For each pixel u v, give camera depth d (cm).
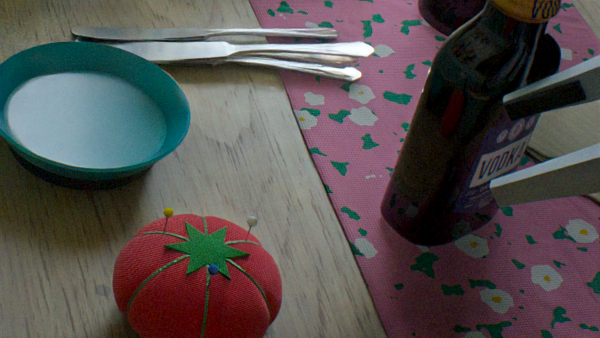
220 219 48.5
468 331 49.5
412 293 51.0
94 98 57.3
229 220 53.6
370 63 65.3
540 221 56.1
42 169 53.6
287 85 62.5
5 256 49.9
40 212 52.4
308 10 68.8
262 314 45.3
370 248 53.1
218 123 59.3
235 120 59.7
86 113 56.3
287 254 52.3
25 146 53.7
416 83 64.3
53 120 55.5
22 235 51.0
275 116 60.4
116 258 50.7
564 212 56.8
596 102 64.4
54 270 49.6
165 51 62.5
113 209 53.2
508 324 50.1
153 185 54.9
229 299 44.8
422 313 50.1
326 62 63.3
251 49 63.0
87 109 56.6
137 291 45.5
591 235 55.6
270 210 54.5
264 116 60.2
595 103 64.3
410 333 49.0
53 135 54.7
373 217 54.9
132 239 47.6
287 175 56.7
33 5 65.5
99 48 59.1
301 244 52.9
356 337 48.6
